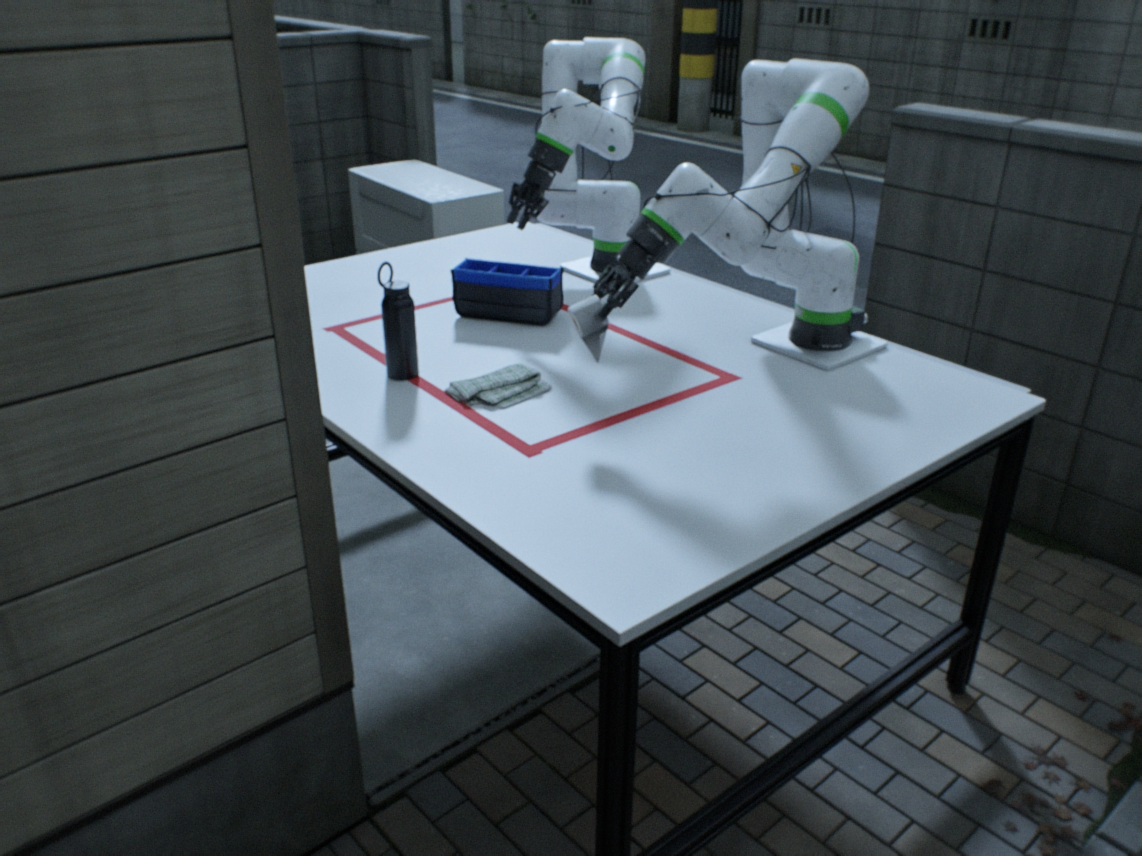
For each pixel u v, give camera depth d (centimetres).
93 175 133.5
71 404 142.1
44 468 142.6
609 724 156.9
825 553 308.6
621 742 155.9
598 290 203.1
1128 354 282.3
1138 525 294.7
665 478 184.0
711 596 157.7
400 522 322.9
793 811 218.0
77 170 132.8
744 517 171.9
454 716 243.4
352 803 211.0
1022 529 321.1
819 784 225.4
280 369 162.6
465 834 211.9
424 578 295.1
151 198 139.6
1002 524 228.3
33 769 158.0
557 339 246.2
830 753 233.4
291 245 156.2
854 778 226.6
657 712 245.2
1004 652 267.4
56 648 153.4
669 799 220.7
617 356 236.6
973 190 302.3
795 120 203.8
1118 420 289.9
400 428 201.7
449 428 201.9
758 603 285.3
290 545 176.5
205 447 158.9
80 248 135.6
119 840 174.1
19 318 133.5
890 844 210.8
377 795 220.7
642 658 263.4
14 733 153.7
